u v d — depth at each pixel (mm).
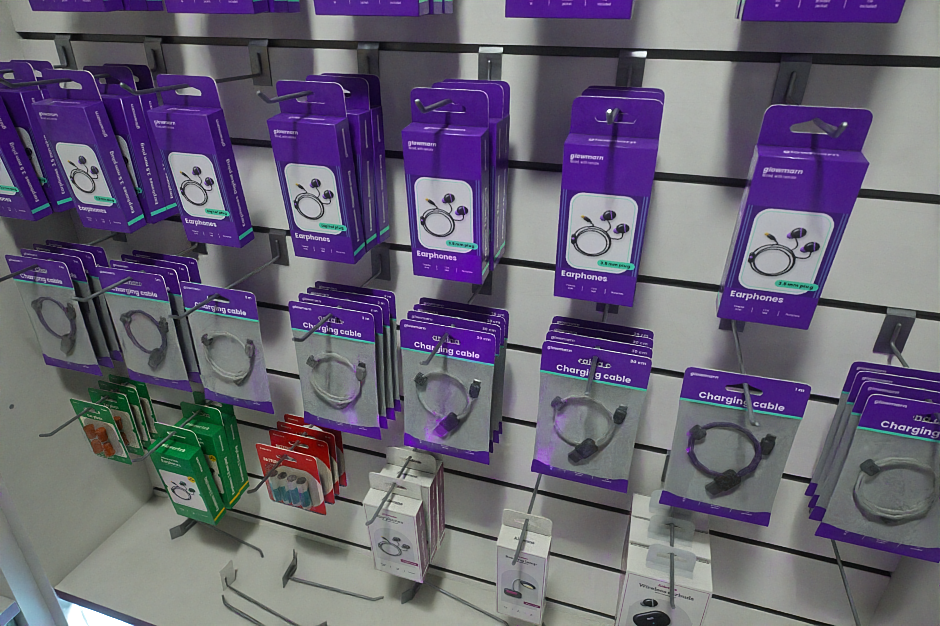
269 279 823
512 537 691
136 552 1021
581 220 498
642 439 746
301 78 679
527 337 734
